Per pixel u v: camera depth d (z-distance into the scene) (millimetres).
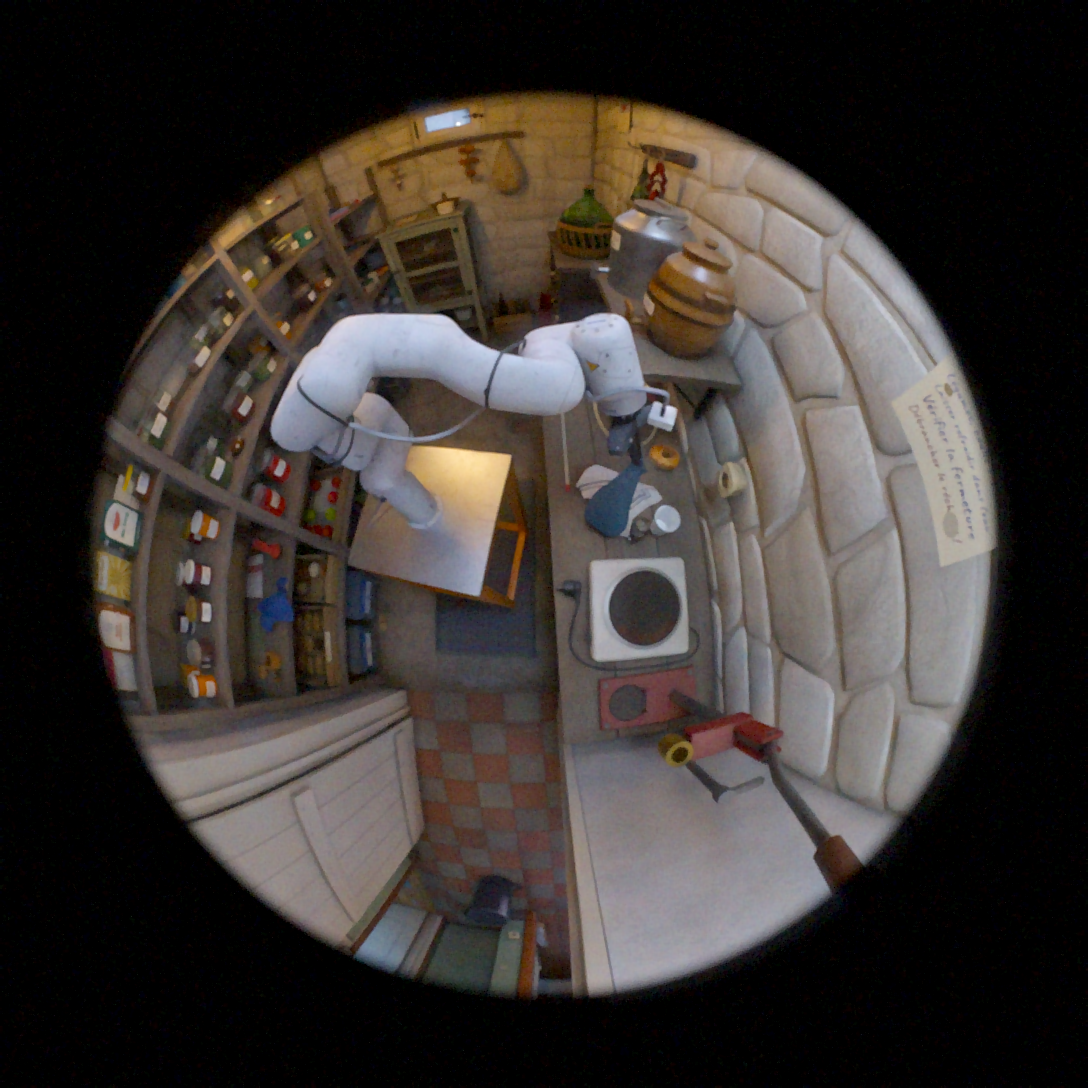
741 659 633
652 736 786
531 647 1609
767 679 518
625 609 741
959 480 81
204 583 516
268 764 474
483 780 1428
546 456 921
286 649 829
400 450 618
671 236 391
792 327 326
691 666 755
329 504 1339
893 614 212
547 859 1262
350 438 465
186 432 505
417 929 758
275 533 935
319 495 1354
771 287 327
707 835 282
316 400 253
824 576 377
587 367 349
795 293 275
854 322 182
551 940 939
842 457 305
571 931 169
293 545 931
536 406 330
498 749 1479
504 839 1312
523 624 1639
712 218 356
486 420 1947
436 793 1399
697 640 785
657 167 318
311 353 309
